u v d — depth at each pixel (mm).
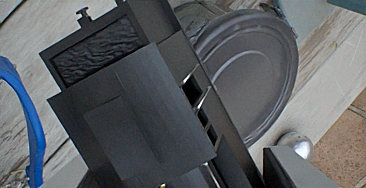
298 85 453
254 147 457
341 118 1134
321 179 92
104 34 89
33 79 276
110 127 85
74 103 88
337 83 495
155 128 86
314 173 96
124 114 84
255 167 115
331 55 463
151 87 84
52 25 267
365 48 495
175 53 95
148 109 85
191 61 103
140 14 90
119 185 93
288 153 110
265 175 114
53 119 298
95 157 93
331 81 486
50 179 97
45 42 269
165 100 85
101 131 86
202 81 105
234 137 109
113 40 89
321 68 462
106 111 84
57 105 92
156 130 86
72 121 91
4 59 218
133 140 85
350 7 370
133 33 88
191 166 87
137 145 85
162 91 85
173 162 87
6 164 293
